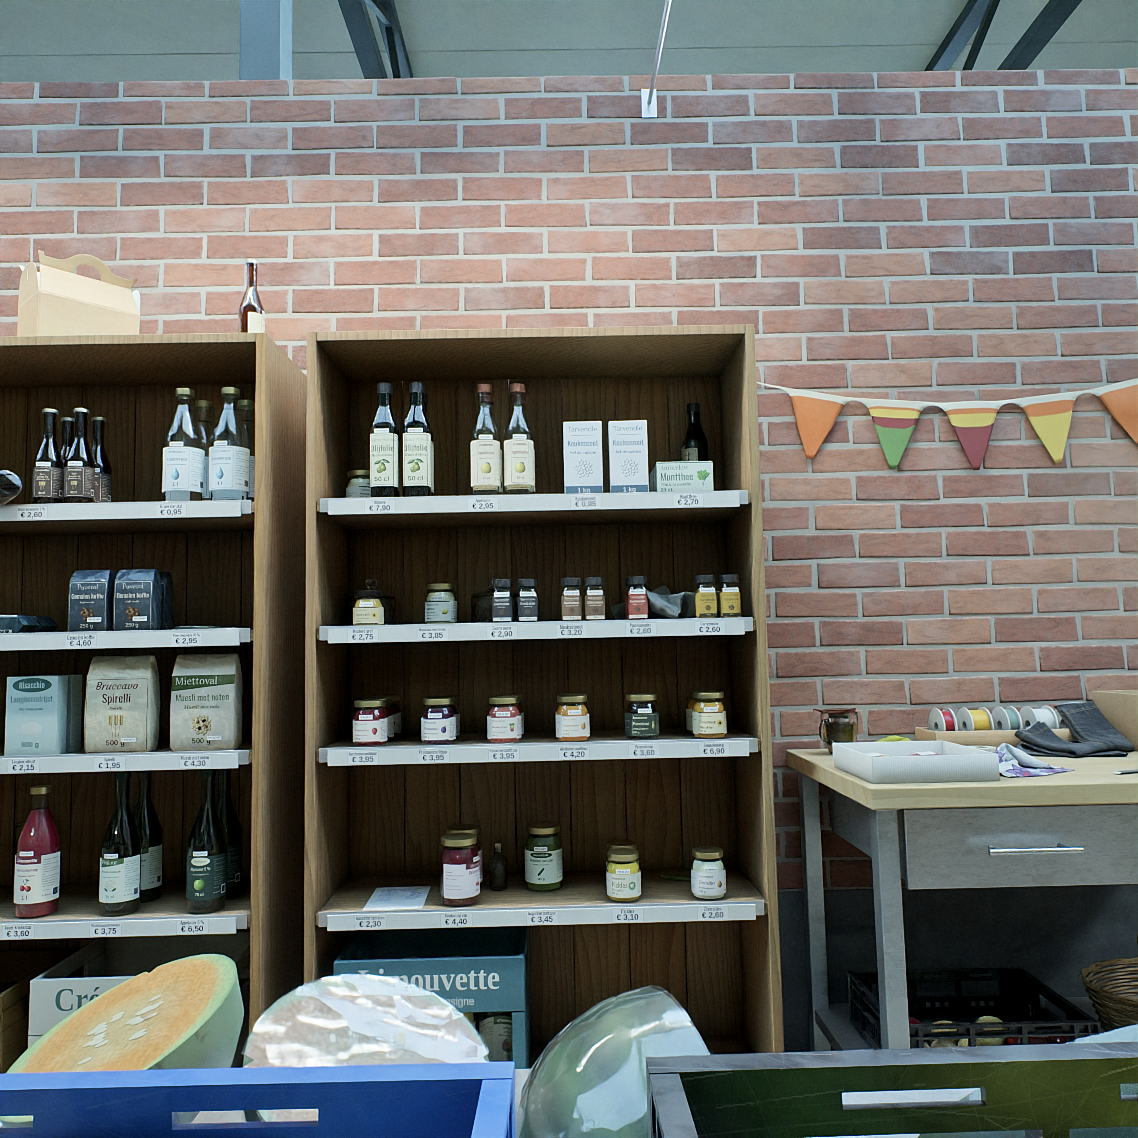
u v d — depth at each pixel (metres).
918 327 2.321
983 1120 0.320
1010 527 2.280
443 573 2.221
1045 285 2.334
